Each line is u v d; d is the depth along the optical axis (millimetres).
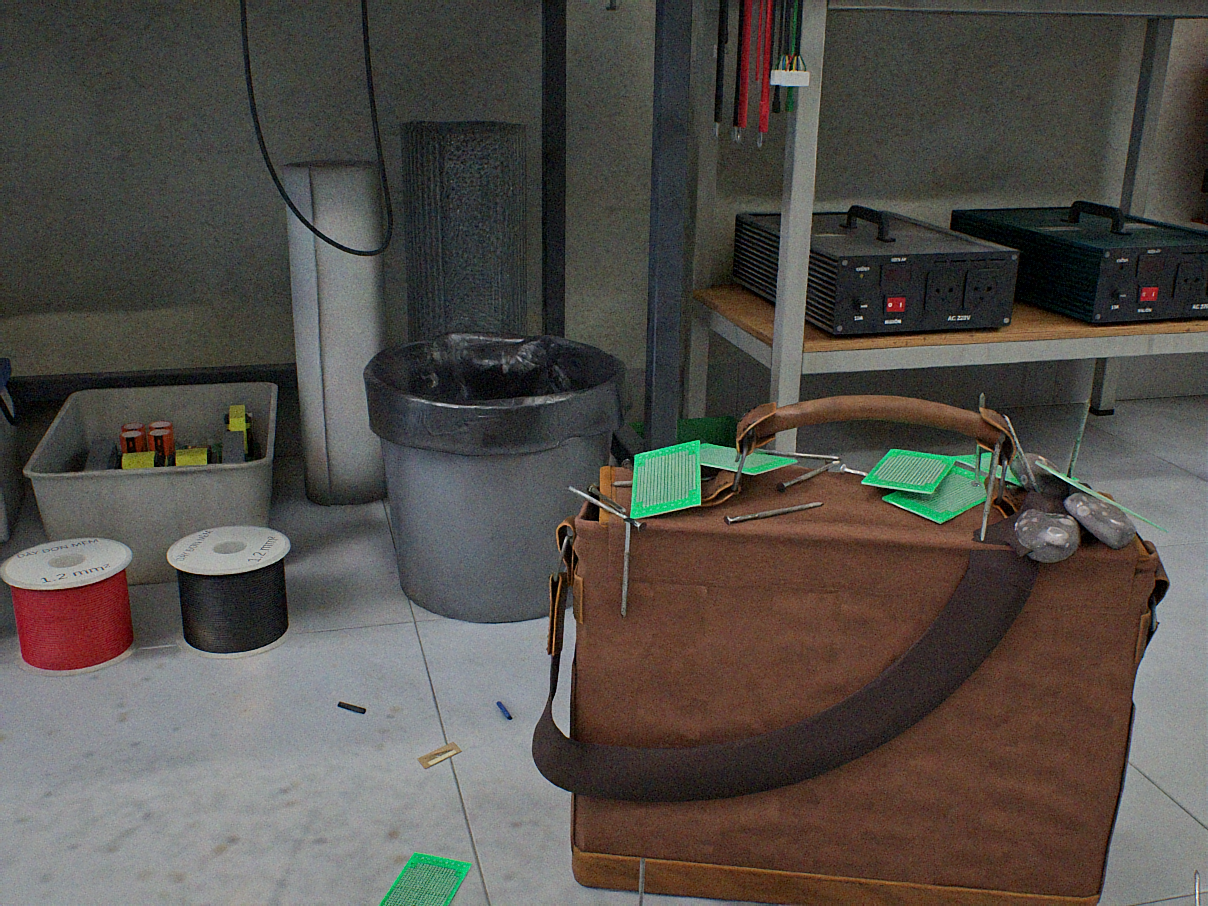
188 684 1242
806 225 1529
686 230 1943
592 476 1370
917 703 854
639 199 1907
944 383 2148
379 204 1620
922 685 849
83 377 1706
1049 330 1668
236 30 1688
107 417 1696
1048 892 905
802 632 858
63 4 1626
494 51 1783
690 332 1917
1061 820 879
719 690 878
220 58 1695
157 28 1663
